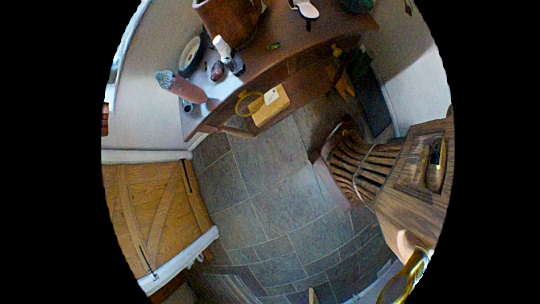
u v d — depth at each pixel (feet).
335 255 3.129
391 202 0.633
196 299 4.095
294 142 3.447
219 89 0.949
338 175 2.430
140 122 1.201
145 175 1.691
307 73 2.862
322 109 3.337
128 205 0.705
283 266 3.404
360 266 2.886
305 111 3.413
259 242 3.552
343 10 0.776
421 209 0.248
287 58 0.881
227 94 0.933
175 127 2.399
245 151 3.664
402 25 0.745
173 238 1.917
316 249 3.254
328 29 0.809
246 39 0.818
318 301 3.016
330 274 3.106
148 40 0.452
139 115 1.083
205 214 3.689
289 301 3.299
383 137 2.969
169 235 1.828
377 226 2.882
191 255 2.132
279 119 2.950
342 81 3.076
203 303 3.653
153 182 1.949
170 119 2.039
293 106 2.904
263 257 3.521
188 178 3.493
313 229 3.297
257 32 0.909
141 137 1.450
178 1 0.451
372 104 3.041
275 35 0.882
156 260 0.929
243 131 2.390
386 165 1.130
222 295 3.825
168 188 2.452
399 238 0.432
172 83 0.511
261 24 0.906
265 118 2.718
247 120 3.076
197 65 1.017
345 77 3.222
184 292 3.550
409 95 1.656
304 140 3.404
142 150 1.718
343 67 1.850
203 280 4.042
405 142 0.796
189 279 4.394
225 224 3.757
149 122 1.476
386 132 2.944
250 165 3.632
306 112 3.408
